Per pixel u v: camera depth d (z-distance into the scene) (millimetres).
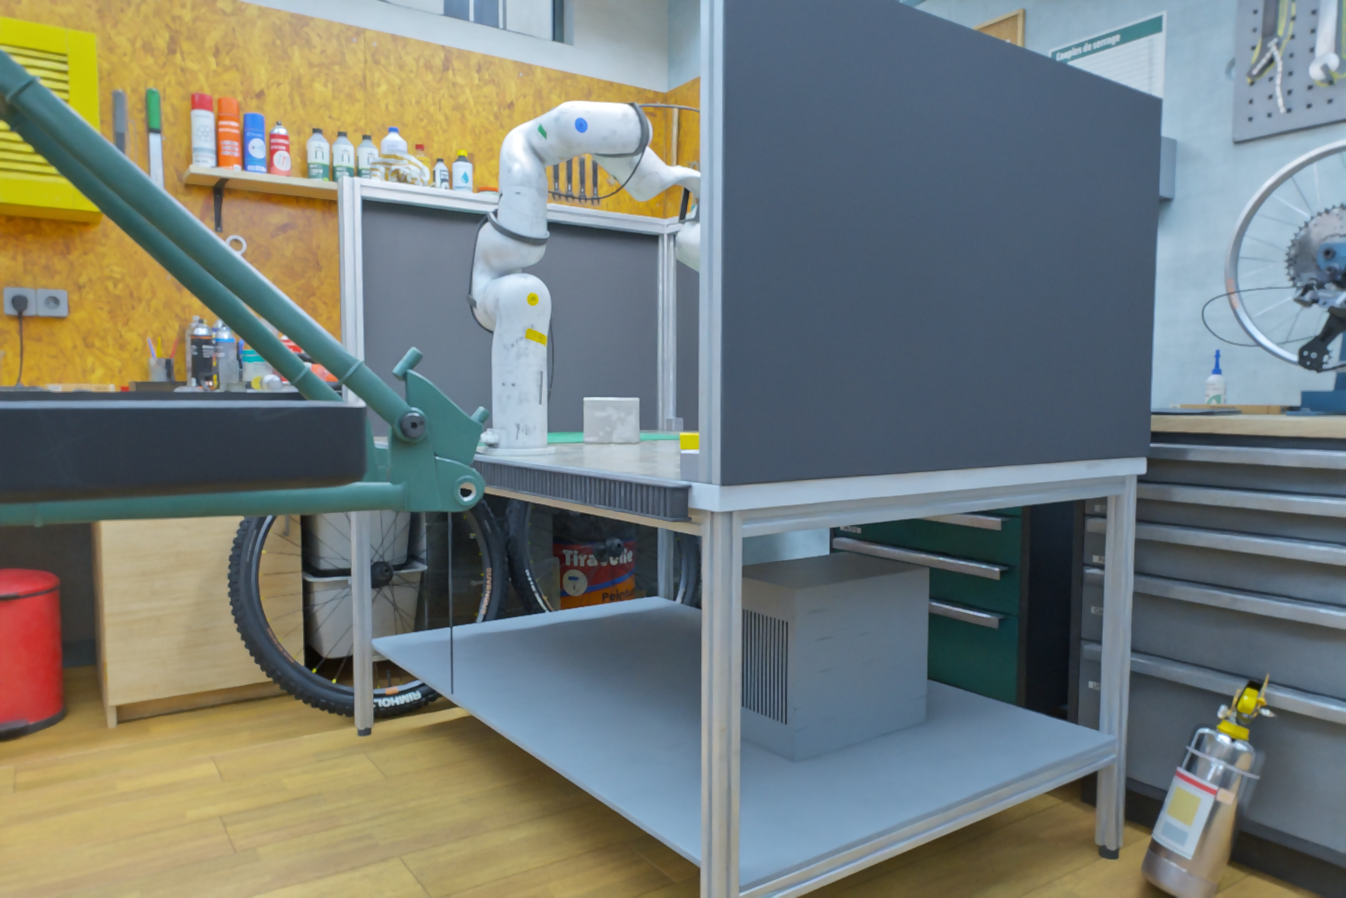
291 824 1825
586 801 1930
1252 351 2085
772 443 1130
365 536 2265
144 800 1931
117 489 311
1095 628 1850
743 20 1067
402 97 3330
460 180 3370
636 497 1185
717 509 1097
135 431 312
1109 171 1521
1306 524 1534
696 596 3085
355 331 2236
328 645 2592
